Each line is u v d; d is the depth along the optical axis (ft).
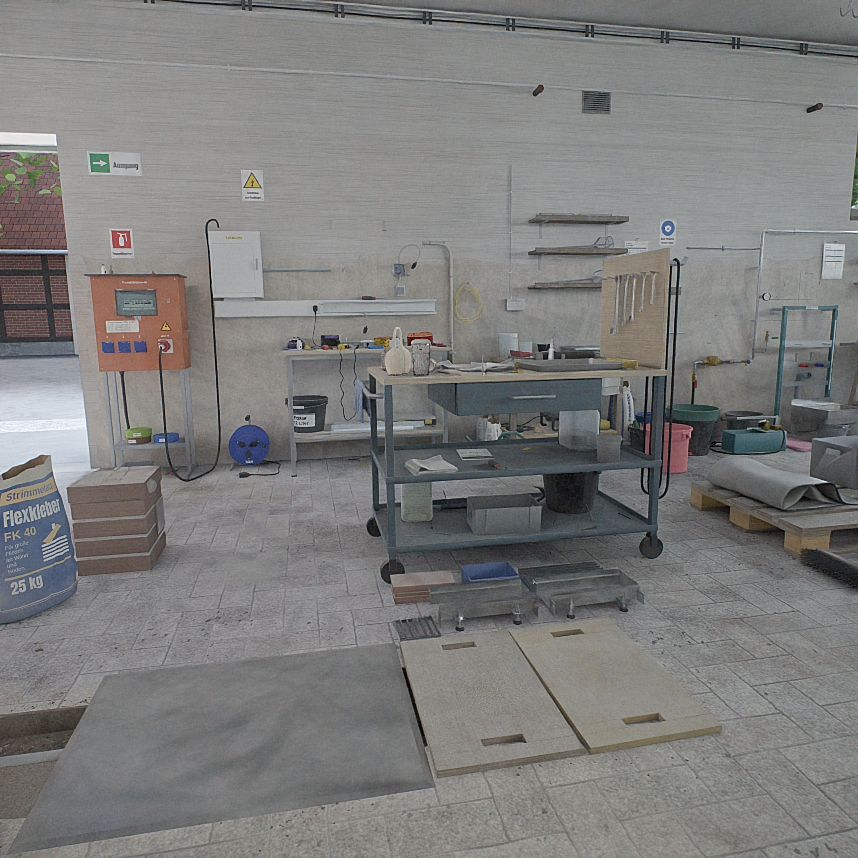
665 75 15.818
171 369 13.711
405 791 4.641
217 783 4.722
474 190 15.350
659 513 11.020
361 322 15.328
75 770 4.874
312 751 5.061
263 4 13.765
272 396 15.199
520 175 15.511
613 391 15.043
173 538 10.083
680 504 11.521
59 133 13.413
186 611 7.555
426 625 7.140
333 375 15.405
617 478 13.401
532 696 5.669
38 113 13.276
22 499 7.313
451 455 9.581
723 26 15.481
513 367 8.556
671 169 16.258
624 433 15.918
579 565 8.490
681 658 6.382
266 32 13.880
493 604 7.130
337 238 14.900
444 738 5.120
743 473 10.367
